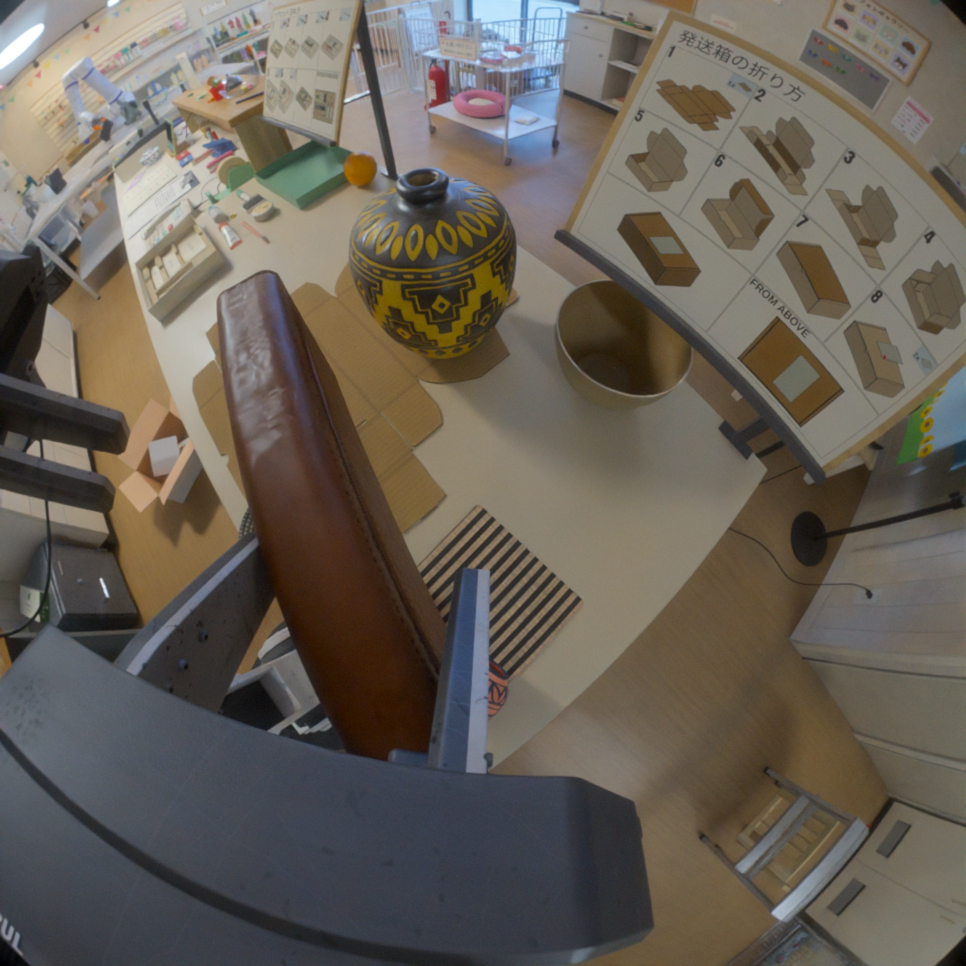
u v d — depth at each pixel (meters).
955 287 0.112
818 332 0.231
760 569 1.223
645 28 1.279
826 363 0.238
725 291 0.277
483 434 0.518
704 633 1.173
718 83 0.160
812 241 0.194
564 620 0.452
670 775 1.034
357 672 0.077
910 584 0.715
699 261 0.279
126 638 1.004
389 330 0.428
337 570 0.085
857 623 0.856
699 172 0.228
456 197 0.326
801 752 1.002
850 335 0.209
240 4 1.652
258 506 0.091
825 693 1.065
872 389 0.213
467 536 0.481
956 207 0.077
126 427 0.088
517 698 0.430
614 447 0.512
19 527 0.736
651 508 0.489
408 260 0.325
